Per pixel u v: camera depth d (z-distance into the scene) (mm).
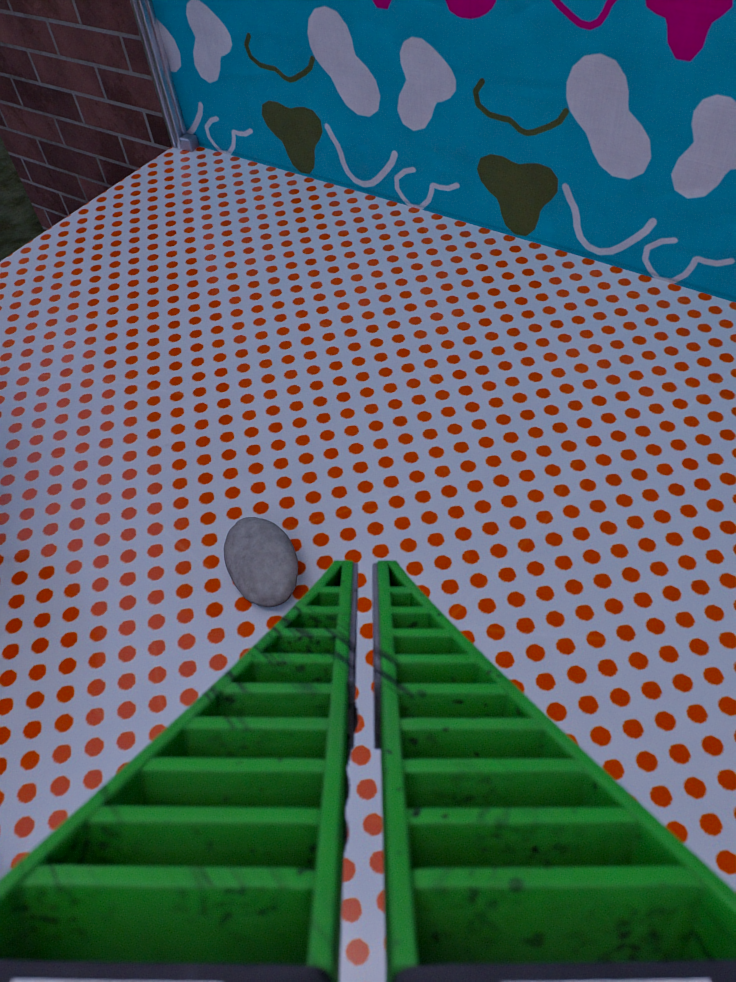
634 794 496
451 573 613
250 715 112
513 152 821
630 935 77
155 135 1499
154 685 572
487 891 75
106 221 993
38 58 1538
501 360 765
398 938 68
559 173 807
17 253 963
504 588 601
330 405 744
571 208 828
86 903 75
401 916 71
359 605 602
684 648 557
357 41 834
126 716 558
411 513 654
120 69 1423
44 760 542
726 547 608
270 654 121
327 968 66
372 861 483
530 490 660
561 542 624
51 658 593
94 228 984
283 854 85
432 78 814
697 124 692
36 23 1466
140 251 941
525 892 75
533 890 75
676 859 79
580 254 862
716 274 784
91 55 1441
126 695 569
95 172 1706
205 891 75
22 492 705
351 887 474
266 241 932
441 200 921
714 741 513
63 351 830
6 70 1629
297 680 121
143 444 731
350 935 458
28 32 1499
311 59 885
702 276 794
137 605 618
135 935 77
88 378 798
